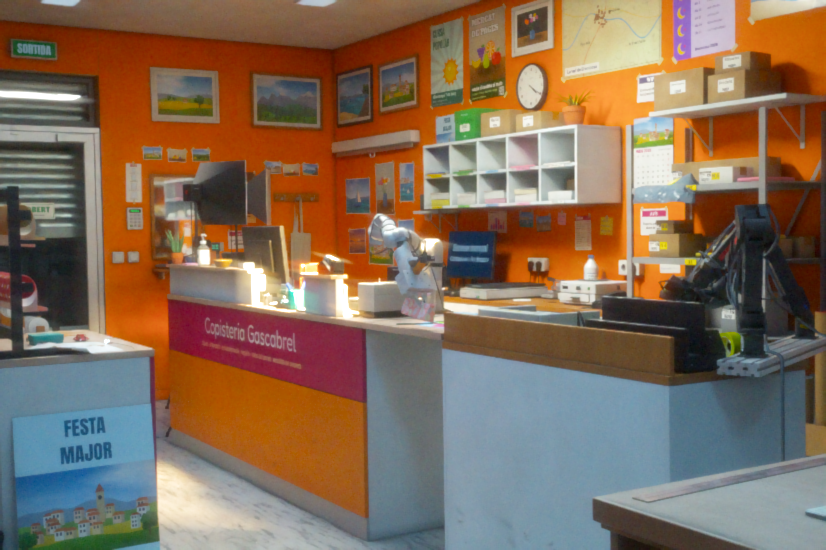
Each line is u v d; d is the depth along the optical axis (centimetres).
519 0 687.4
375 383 453.9
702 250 531.3
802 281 507.9
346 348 462.2
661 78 543.2
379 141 832.5
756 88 501.1
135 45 822.6
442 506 474.0
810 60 500.0
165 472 589.2
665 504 150.7
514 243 700.9
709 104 514.3
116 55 815.2
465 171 685.0
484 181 676.6
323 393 483.0
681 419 299.3
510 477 361.9
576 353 330.8
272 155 885.6
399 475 461.6
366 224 872.8
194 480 569.2
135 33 822.4
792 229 511.7
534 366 348.2
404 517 463.6
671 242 528.2
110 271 817.3
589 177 597.4
